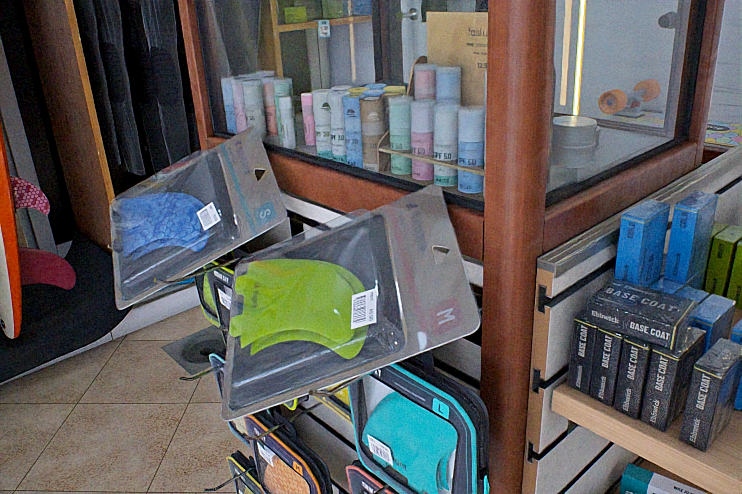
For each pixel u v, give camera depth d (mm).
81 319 1982
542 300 588
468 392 535
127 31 2115
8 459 1537
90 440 1593
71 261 2282
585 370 598
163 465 1499
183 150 2154
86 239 2234
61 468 1502
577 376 607
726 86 1752
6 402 1758
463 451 536
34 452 1558
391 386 580
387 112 702
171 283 715
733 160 814
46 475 1481
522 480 679
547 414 633
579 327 588
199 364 1900
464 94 674
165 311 2159
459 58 663
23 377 1871
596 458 773
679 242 625
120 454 1541
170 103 2080
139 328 2108
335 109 724
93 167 1968
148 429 1625
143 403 1728
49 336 1901
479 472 552
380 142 684
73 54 1788
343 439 919
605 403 591
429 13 675
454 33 658
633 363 553
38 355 1822
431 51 689
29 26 2045
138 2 1910
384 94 705
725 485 505
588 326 580
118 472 1482
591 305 567
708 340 572
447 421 534
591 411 590
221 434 1594
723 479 505
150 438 1592
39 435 1619
